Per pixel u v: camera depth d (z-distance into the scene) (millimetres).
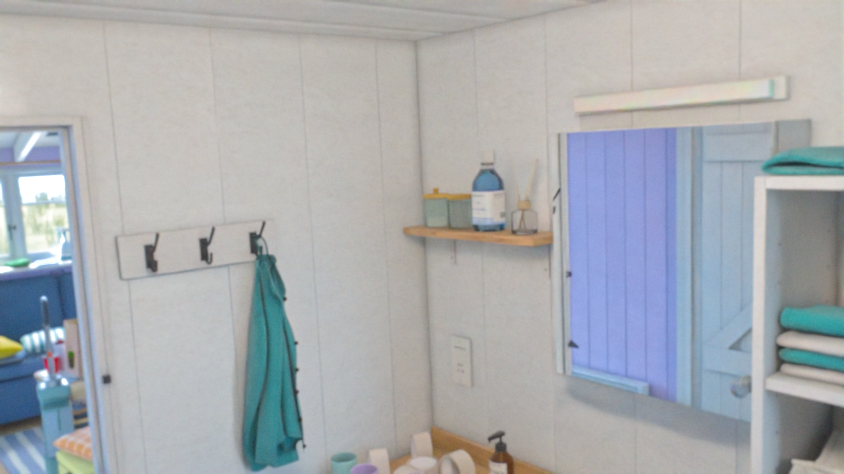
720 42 1509
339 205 2090
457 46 2090
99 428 1741
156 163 1752
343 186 2094
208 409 1880
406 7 1669
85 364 1723
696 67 1555
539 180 1918
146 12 1588
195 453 1866
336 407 2132
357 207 2130
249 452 1910
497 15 1832
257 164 1919
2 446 4766
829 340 1170
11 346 5138
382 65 2152
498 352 2110
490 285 2102
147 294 1760
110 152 1683
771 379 1206
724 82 1490
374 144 2153
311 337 2061
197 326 1845
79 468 3543
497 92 1994
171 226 1786
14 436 4933
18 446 4762
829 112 1368
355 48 2088
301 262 2024
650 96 1594
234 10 1612
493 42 1984
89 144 1642
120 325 1725
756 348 1213
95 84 1653
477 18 1861
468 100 2082
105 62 1663
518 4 1698
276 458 1855
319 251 2059
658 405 1724
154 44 1730
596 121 1762
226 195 1871
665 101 1569
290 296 2009
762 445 1226
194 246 1805
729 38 1494
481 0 1629
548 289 1939
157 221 1763
